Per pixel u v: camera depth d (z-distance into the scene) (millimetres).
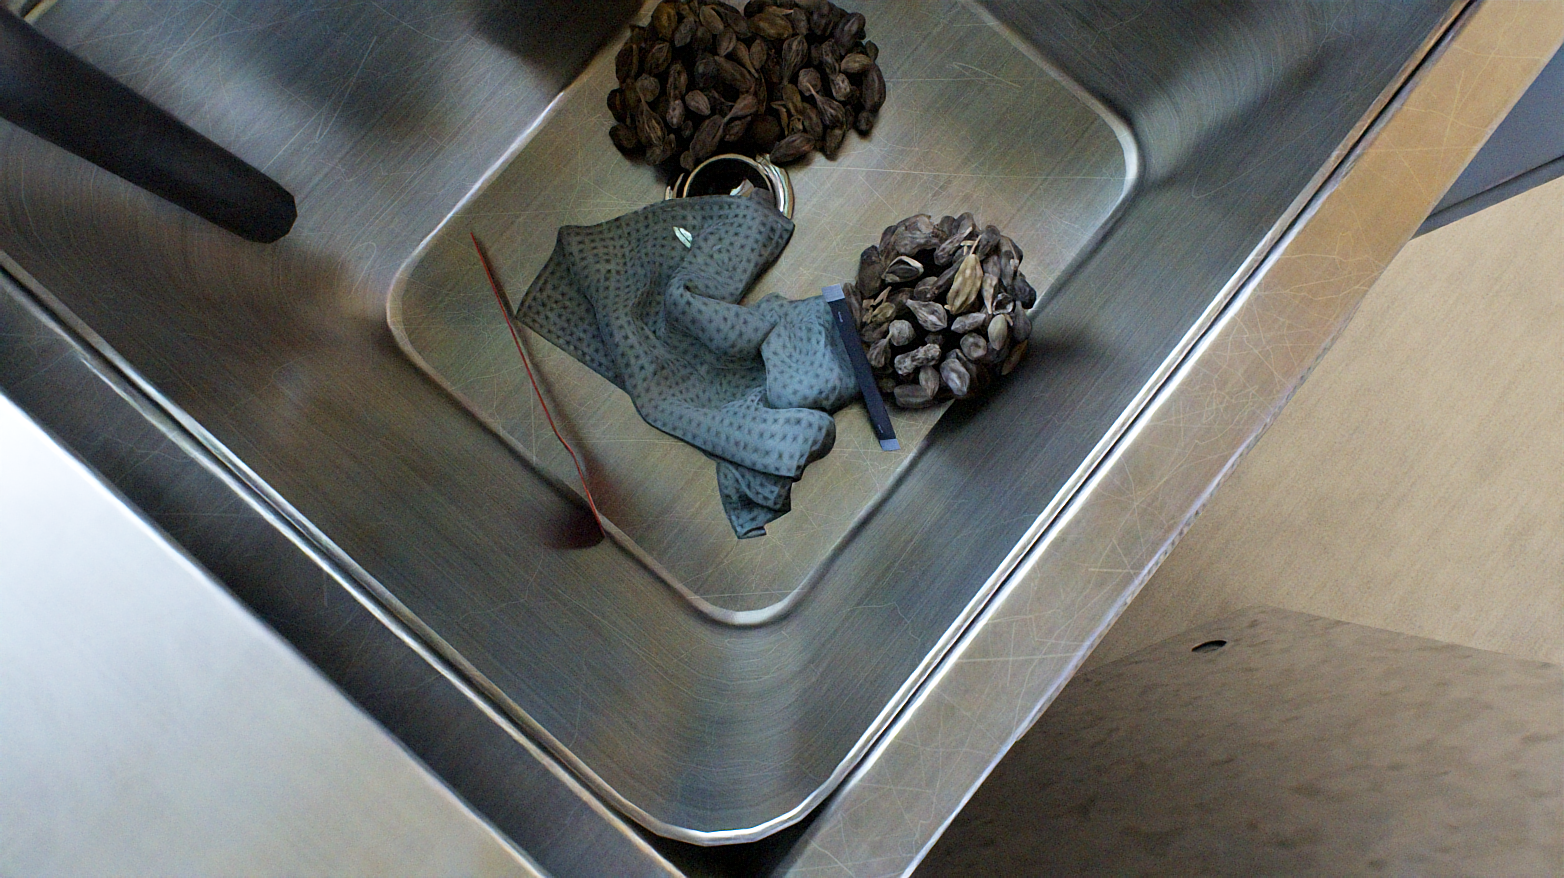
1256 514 1166
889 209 497
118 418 251
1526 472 1182
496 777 244
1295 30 376
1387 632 869
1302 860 564
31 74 196
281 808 127
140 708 127
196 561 138
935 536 338
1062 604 253
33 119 203
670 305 450
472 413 476
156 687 129
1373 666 805
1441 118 272
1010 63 507
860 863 244
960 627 253
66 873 118
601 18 482
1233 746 756
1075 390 321
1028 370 411
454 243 488
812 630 399
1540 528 1174
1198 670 963
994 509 299
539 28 447
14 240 266
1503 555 1169
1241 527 1164
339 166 401
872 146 500
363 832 129
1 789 119
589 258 473
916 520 383
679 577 473
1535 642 1159
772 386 450
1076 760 852
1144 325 307
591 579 388
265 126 355
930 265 435
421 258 487
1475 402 1190
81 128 213
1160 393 262
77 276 278
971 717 249
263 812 126
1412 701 713
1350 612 1156
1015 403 385
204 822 124
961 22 509
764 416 440
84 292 272
